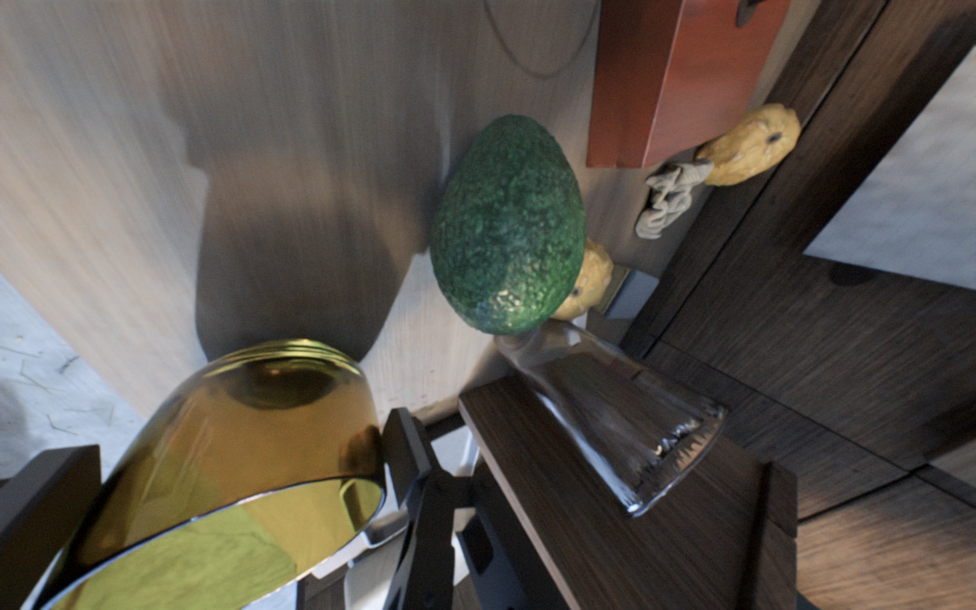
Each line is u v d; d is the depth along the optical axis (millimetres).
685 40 100
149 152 64
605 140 141
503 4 91
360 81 81
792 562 137
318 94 77
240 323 98
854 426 253
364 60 79
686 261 369
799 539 298
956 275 183
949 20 180
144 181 66
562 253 69
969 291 191
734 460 211
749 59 135
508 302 71
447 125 103
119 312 77
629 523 151
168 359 90
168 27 56
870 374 240
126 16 52
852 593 264
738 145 198
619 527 148
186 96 63
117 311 76
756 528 158
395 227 113
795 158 264
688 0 90
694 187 284
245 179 78
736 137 199
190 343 92
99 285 71
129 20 53
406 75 87
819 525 282
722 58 121
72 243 64
